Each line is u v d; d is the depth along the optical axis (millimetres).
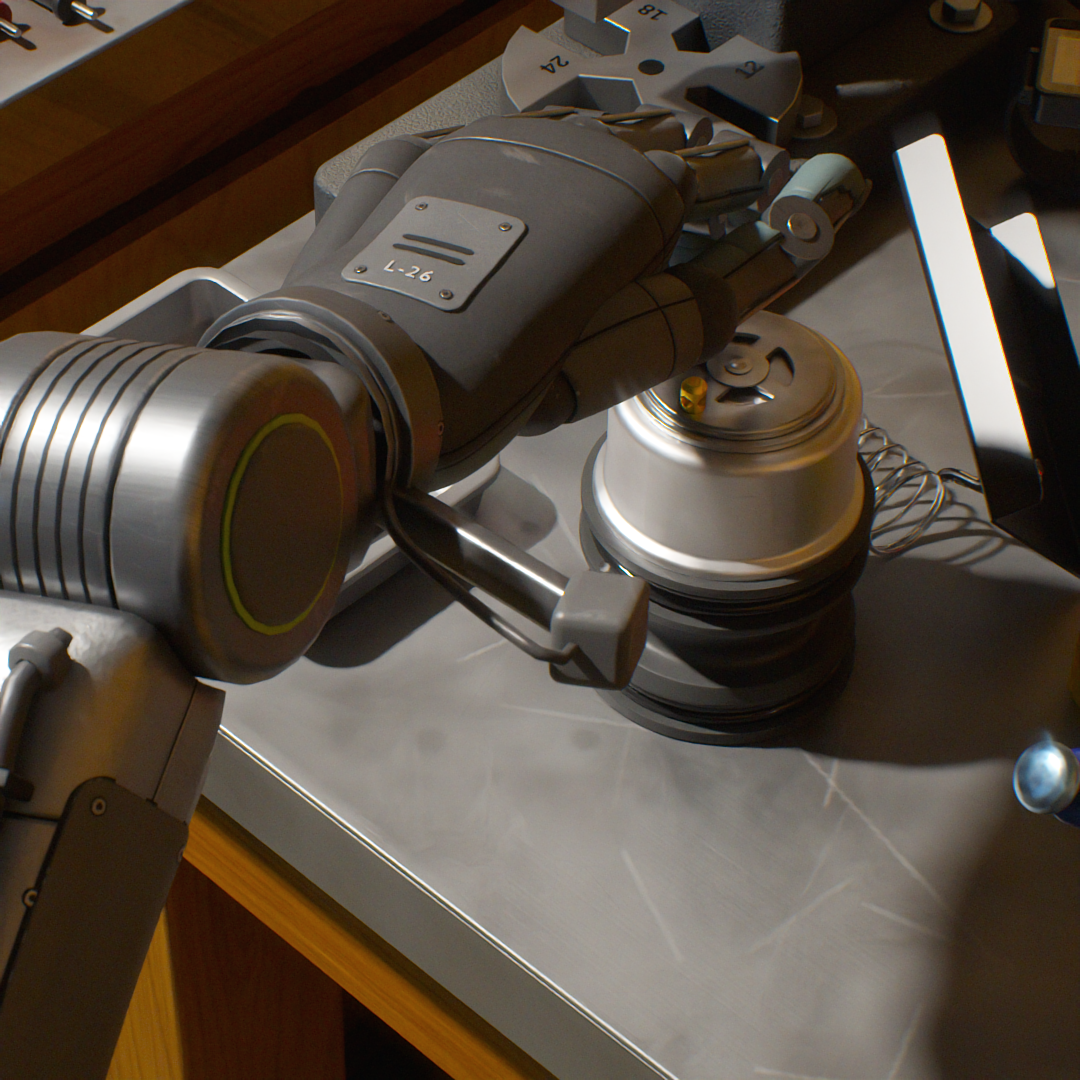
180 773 630
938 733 929
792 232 783
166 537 607
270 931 1173
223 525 613
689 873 894
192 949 1137
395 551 968
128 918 620
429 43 1384
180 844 634
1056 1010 851
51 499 622
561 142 765
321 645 970
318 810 924
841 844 899
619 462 889
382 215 756
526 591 659
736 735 927
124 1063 1229
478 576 671
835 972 864
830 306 1082
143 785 619
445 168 764
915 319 1074
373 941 989
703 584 884
